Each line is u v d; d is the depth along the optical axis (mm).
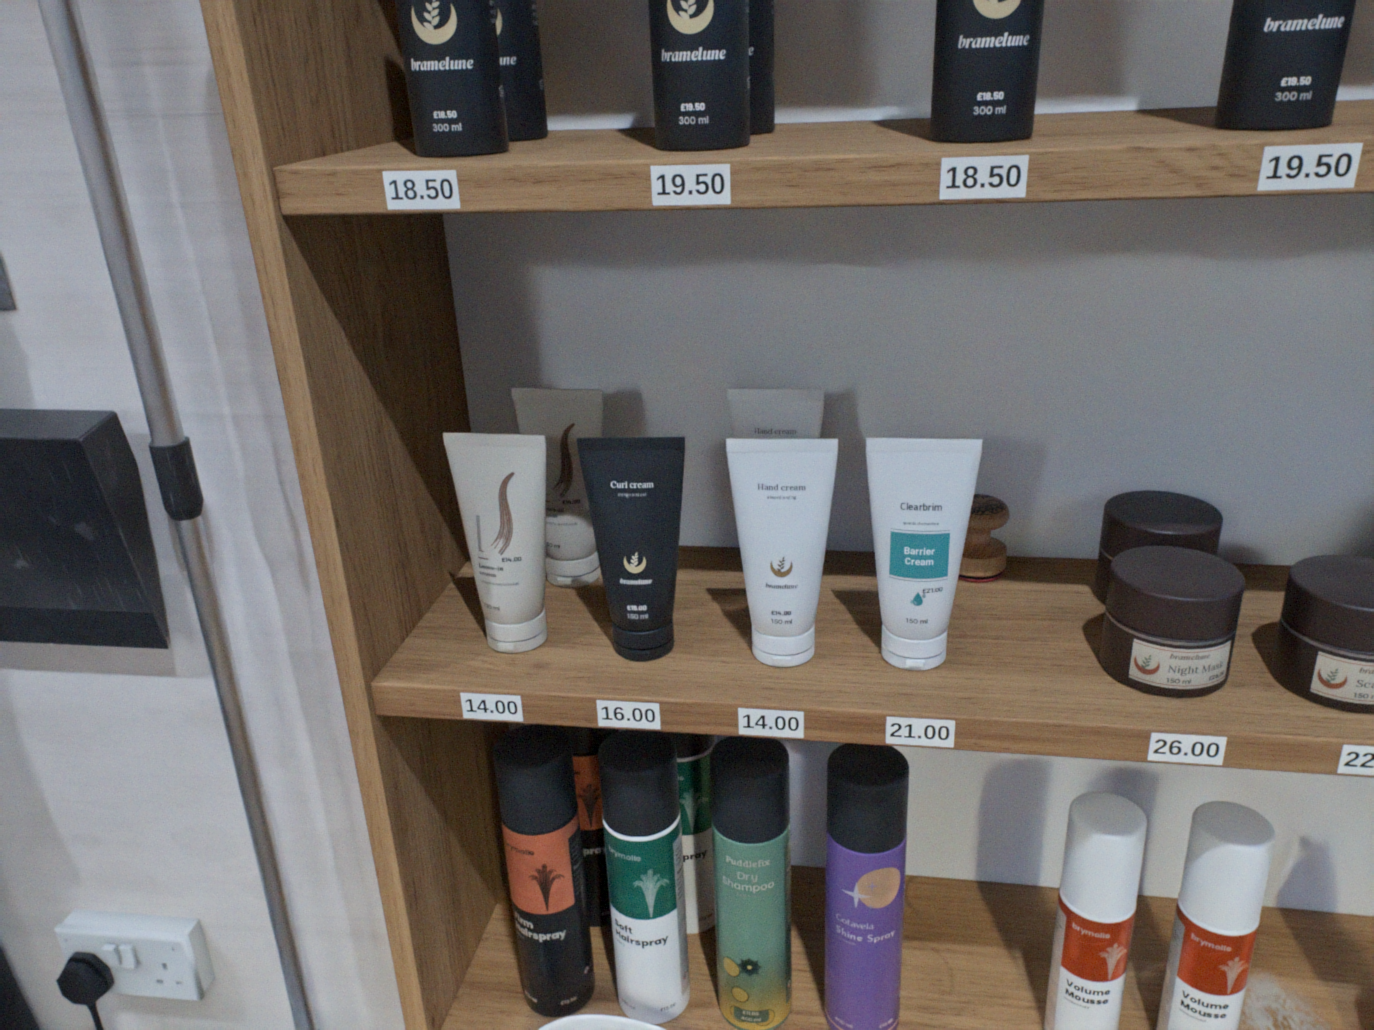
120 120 828
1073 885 752
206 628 935
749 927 792
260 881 1131
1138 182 518
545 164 558
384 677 717
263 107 574
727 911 796
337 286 655
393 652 746
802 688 684
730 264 790
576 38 745
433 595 811
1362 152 499
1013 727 647
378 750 728
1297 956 887
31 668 1062
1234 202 722
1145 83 702
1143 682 662
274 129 585
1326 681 639
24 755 1110
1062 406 793
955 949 903
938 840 966
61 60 760
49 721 1086
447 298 822
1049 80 710
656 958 819
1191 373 770
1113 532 742
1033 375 788
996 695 669
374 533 712
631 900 797
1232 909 726
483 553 715
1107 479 810
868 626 753
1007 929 921
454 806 866
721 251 787
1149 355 769
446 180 569
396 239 733
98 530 923
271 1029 1220
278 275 600
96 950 1163
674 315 812
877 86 727
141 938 1146
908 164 530
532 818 778
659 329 818
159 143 830
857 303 787
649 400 842
